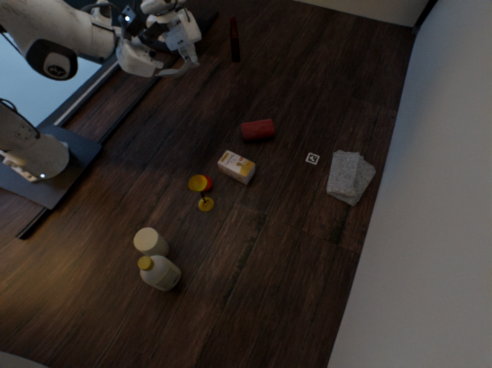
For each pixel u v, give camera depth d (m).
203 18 1.463
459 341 0.305
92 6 0.633
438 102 0.652
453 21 0.856
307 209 0.921
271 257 0.847
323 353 0.720
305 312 0.771
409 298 0.429
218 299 0.793
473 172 0.390
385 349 0.439
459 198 0.398
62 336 0.752
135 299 0.795
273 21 1.436
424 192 0.539
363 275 0.733
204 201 0.909
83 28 0.616
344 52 1.306
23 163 0.894
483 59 0.535
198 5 1.530
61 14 0.588
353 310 0.692
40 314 0.780
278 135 1.073
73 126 1.117
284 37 1.366
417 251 0.469
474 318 0.296
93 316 0.772
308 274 0.821
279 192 0.954
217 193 0.956
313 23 1.424
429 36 1.066
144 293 0.803
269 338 0.741
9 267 0.847
